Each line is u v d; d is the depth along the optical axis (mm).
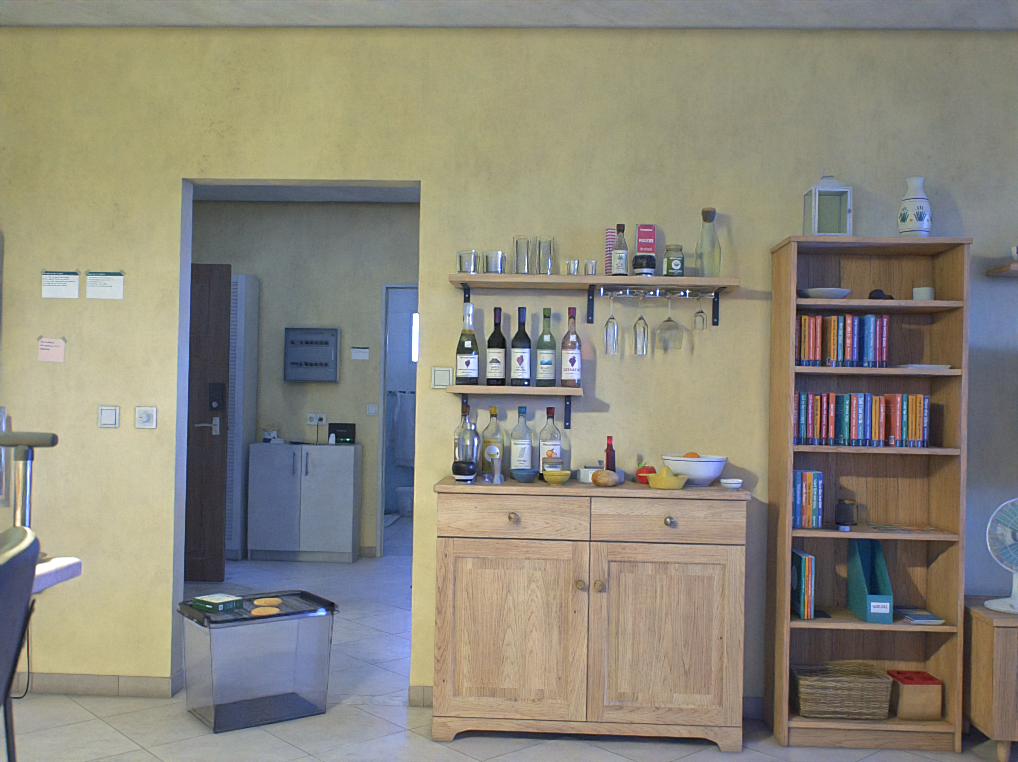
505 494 3475
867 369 3487
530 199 3855
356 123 3889
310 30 3900
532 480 3608
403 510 9931
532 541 3465
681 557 3441
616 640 3452
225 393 6248
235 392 7109
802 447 3495
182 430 3980
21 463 1725
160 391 3915
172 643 3918
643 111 3838
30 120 3948
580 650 3454
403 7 3683
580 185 3847
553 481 3517
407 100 3880
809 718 3524
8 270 3947
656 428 3826
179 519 3966
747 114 3820
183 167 3918
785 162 3812
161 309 3917
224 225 7463
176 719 3645
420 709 3823
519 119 3860
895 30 3798
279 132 3902
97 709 3738
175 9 3745
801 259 3783
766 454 3806
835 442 3649
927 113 3790
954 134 3784
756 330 3812
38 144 3945
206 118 3916
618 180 3841
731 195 3821
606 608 3452
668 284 3612
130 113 3930
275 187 6946
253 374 7350
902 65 3795
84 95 3939
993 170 3777
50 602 3928
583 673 3452
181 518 3988
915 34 3794
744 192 3818
